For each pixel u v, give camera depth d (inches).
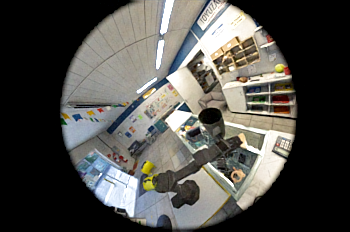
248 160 17.67
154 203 31.63
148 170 63.02
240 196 6.11
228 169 20.63
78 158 32.09
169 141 105.67
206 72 206.22
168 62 88.50
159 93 152.09
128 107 127.31
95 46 12.43
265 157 7.84
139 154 134.24
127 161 101.94
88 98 27.49
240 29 19.39
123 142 125.68
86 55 11.83
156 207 28.12
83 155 39.74
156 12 16.02
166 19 21.80
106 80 32.70
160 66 83.66
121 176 93.24
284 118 20.39
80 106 23.32
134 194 45.73
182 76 84.26
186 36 48.12
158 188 7.75
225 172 20.45
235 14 14.55
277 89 19.33
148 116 146.67
